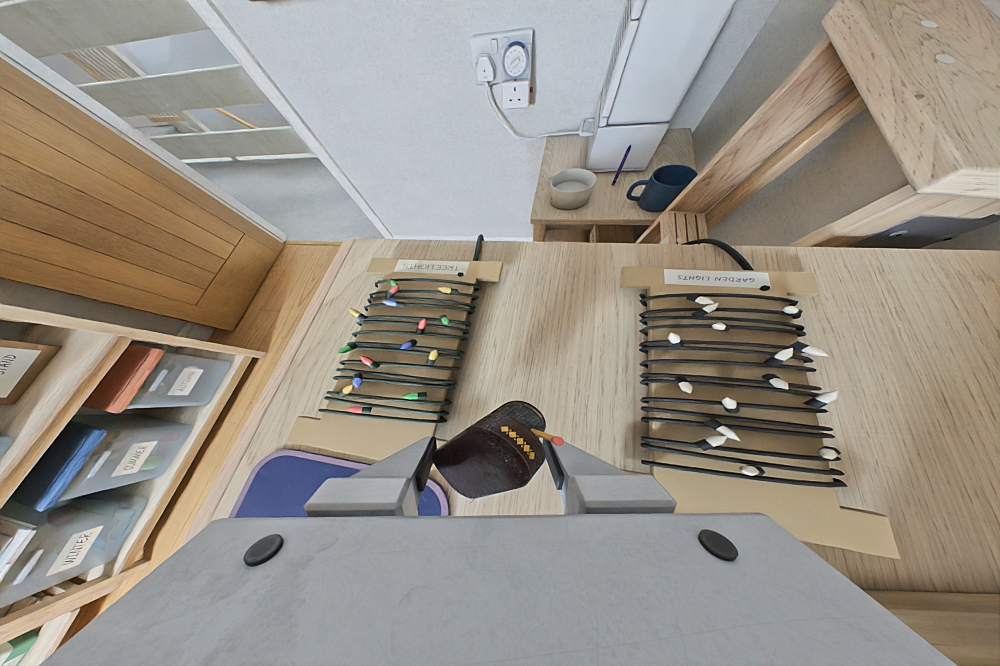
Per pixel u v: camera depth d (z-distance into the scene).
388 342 0.191
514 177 0.891
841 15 0.230
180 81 1.510
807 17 0.392
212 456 1.114
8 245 0.758
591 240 0.974
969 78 0.178
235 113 2.333
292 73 0.665
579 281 0.210
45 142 0.794
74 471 0.776
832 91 0.284
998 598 0.113
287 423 0.195
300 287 1.437
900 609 0.110
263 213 1.753
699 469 0.129
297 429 0.174
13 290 0.850
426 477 0.089
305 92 0.706
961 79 0.178
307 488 0.171
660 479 0.136
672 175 0.535
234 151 1.963
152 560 0.981
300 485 0.173
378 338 0.194
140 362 0.902
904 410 0.148
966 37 0.198
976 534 0.125
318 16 0.552
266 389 0.209
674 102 0.473
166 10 1.205
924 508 0.131
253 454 0.189
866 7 0.220
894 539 0.116
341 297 0.237
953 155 0.152
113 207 0.936
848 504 0.135
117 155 0.930
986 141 0.154
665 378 0.155
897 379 0.154
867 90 0.200
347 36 0.578
